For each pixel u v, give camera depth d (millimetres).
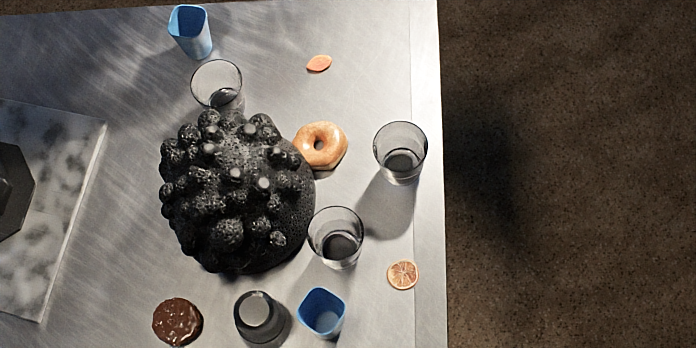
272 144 1411
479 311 2348
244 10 1685
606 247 2385
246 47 1655
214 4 1694
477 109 2558
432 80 1603
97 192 1570
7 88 1662
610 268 2363
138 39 1679
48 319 1491
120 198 1563
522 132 2523
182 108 1618
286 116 1598
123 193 1566
